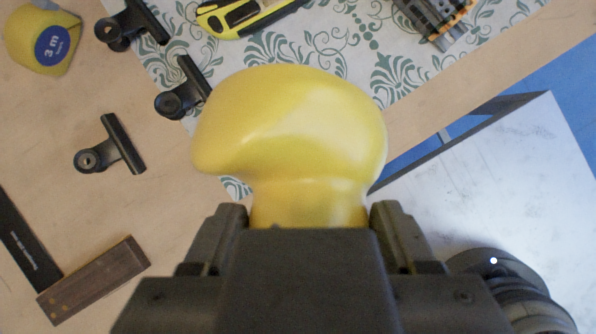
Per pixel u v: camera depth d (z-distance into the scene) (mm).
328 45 375
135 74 391
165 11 379
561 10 359
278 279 63
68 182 412
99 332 438
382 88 379
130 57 389
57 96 399
